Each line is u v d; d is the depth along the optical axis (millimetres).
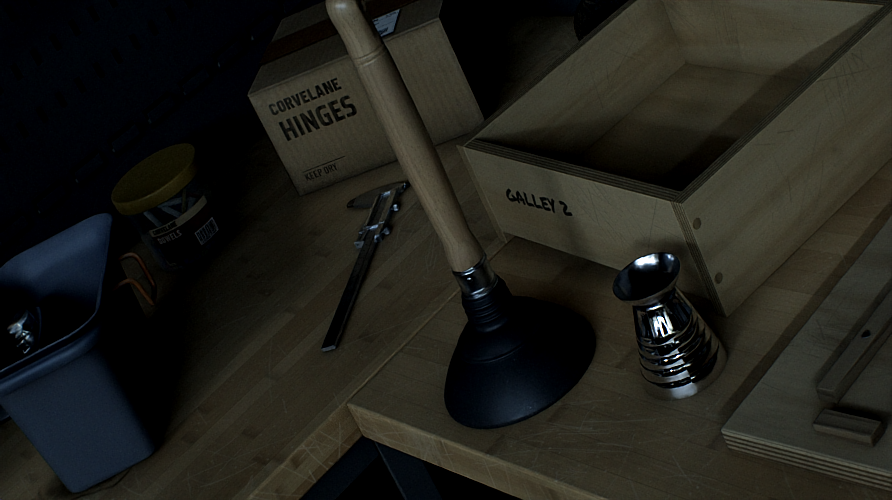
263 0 1784
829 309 1040
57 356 1255
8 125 1614
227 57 1757
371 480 1303
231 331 1450
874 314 998
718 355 1070
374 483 1305
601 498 1024
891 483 901
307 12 1681
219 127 1767
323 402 1276
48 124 1641
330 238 1510
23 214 1635
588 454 1065
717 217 1095
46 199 1643
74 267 1436
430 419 1186
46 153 1643
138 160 1710
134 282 1322
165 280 1607
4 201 1620
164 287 1594
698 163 1268
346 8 1038
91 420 1301
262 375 1357
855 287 1046
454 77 1525
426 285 1352
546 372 1131
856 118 1154
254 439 1279
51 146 1646
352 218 1523
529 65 1619
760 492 959
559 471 1065
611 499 1018
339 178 1600
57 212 1658
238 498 1220
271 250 1549
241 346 1417
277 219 1600
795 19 1259
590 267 1254
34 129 1632
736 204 1102
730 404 1039
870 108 1160
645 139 1341
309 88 1551
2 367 1327
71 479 1324
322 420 1255
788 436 959
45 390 1279
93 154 1762
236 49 1763
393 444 1235
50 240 1436
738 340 1090
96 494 1325
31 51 1704
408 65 1524
